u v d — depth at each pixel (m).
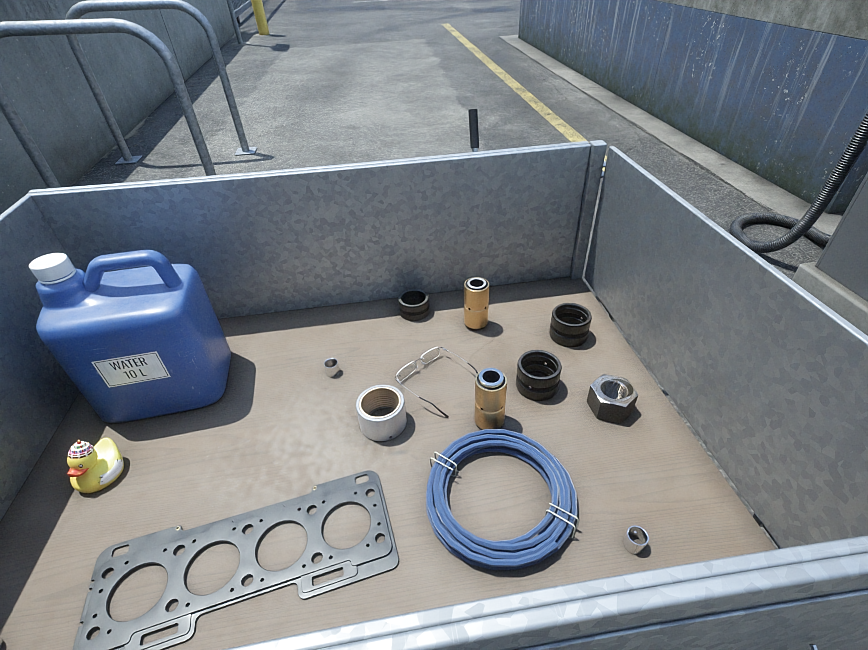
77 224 1.012
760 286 0.685
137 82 3.670
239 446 0.899
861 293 1.506
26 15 2.563
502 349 1.078
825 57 2.066
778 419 0.684
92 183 2.742
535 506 0.782
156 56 4.079
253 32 6.930
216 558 0.739
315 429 0.923
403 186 1.064
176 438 0.921
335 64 5.066
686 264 0.841
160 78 4.093
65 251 1.042
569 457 0.852
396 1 9.364
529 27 5.420
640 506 0.776
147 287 0.881
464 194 1.098
